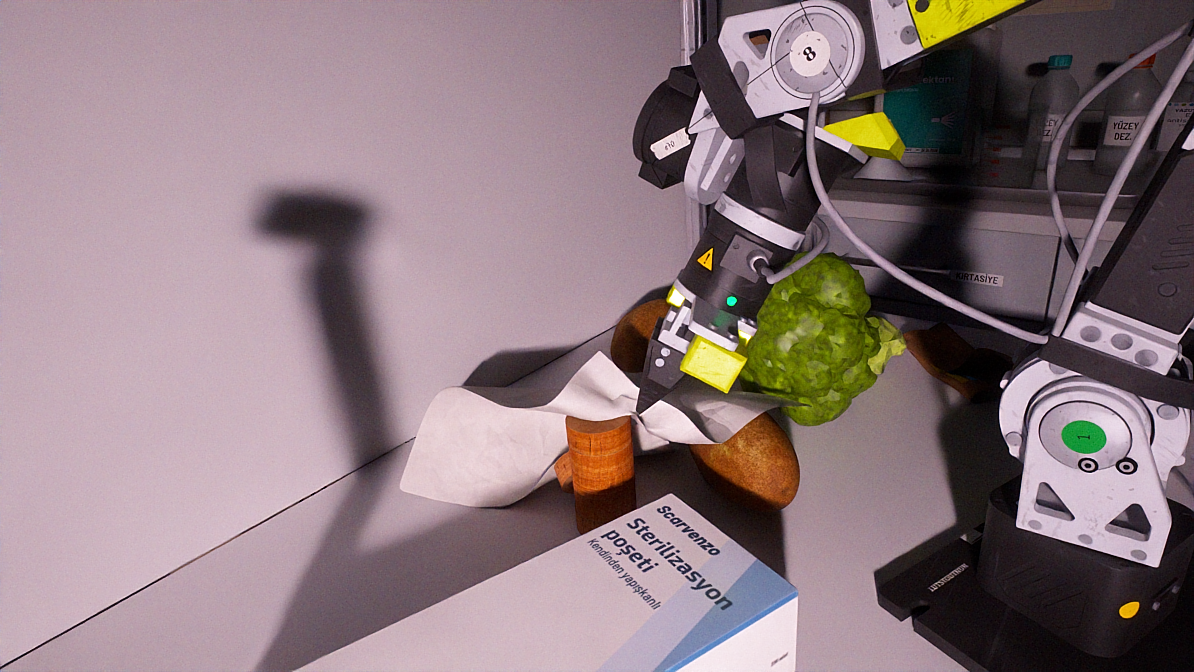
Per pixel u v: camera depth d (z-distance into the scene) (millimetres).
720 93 382
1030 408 357
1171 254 301
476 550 499
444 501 545
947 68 1253
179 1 438
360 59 537
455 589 465
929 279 1169
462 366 679
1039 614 389
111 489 463
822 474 548
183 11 441
